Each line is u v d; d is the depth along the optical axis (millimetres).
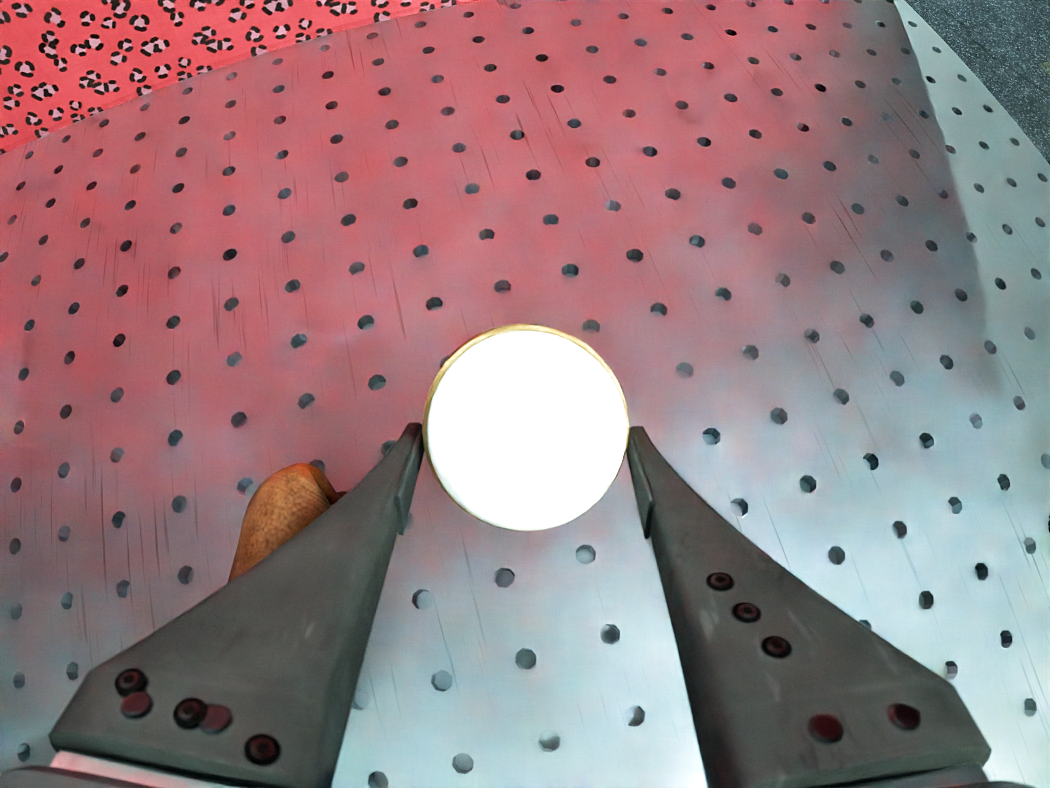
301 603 93
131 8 481
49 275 478
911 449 391
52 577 371
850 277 447
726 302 440
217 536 383
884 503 377
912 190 483
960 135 514
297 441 408
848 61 556
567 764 325
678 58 553
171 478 399
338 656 86
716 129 512
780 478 387
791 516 377
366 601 100
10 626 356
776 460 392
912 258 454
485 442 133
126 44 512
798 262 453
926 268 450
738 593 96
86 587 369
